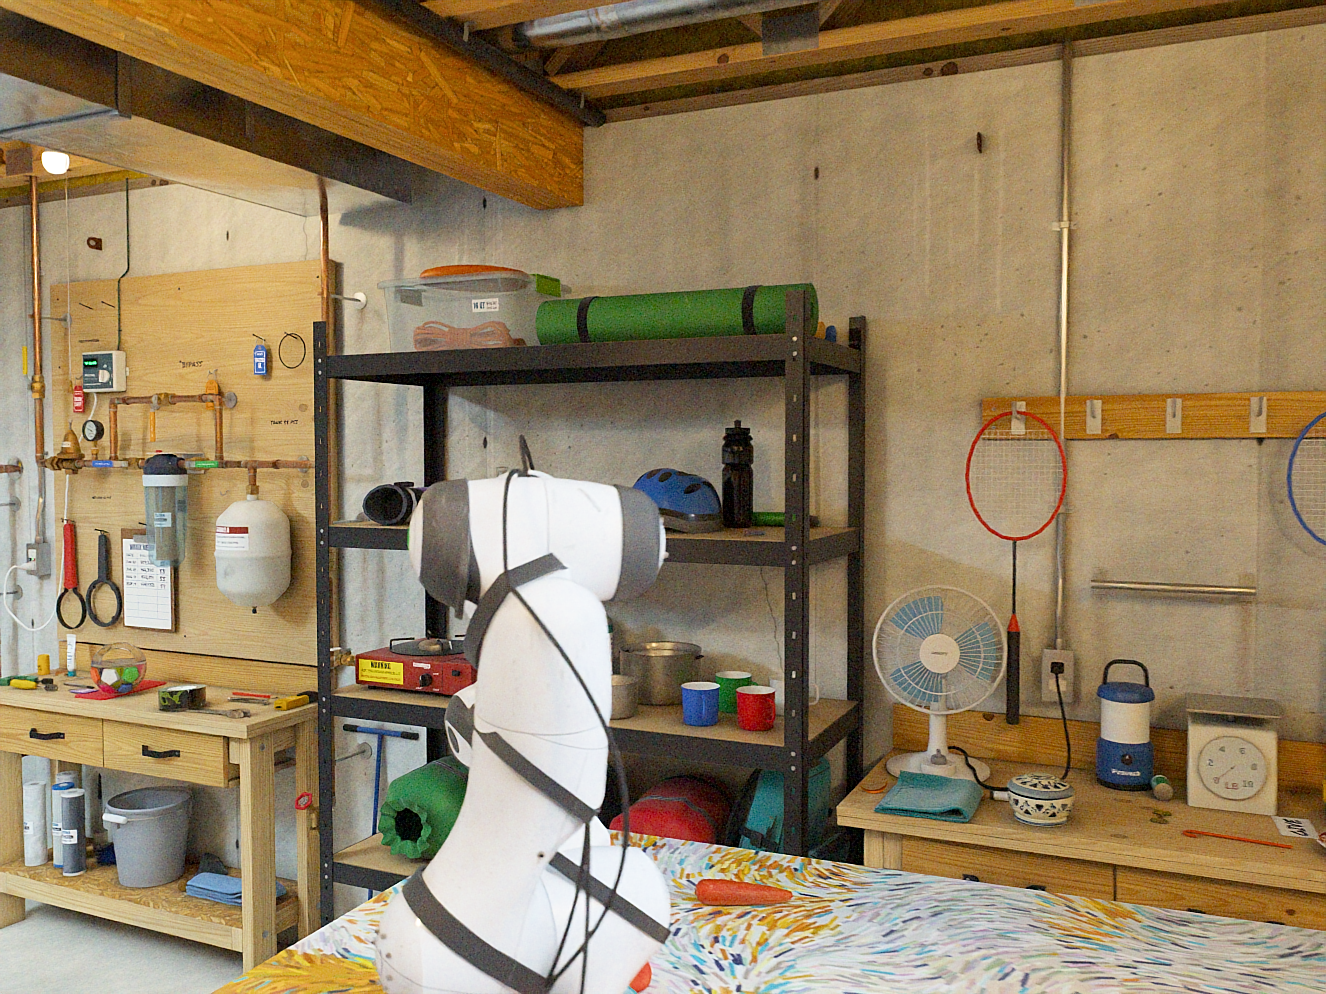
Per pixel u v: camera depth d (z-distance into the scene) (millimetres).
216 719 2992
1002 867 2032
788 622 2163
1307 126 2177
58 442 3648
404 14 2100
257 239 3311
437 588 918
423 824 2605
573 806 877
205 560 3392
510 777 871
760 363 2648
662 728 2321
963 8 2279
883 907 1809
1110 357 2341
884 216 2529
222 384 3338
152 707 3134
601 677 886
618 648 2852
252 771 3002
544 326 2447
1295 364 2200
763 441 2669
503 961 876
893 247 2523
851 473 2568
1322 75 2163
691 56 2531
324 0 1980
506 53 2503
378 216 3122
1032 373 2407
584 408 2869
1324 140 2166
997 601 2455
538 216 2907
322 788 2668
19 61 1964
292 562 3248
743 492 2528
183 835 3348
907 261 2511
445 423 3052
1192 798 2125
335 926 1738
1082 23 2263
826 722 2371
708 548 2230
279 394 3246
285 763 3219
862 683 2567
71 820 3361
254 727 2952
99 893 3259
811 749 2219
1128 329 2324
